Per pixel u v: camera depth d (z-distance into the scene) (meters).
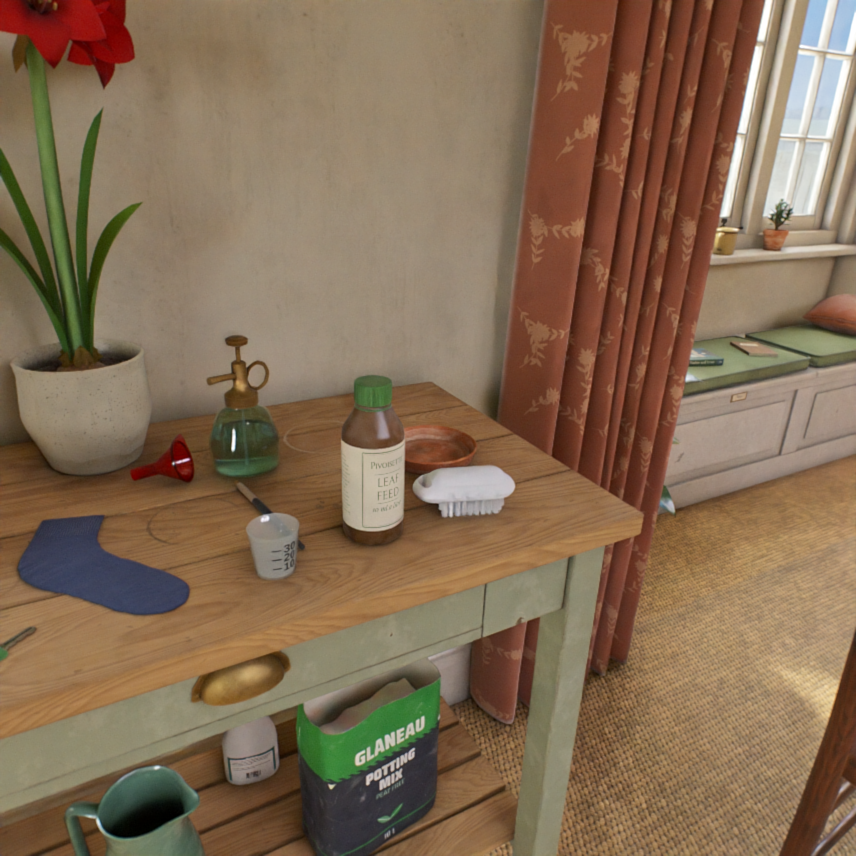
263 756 1.044
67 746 0.534
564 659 0.815
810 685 1.575
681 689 1.551
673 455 2.228
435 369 1.168
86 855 0.837
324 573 0.624
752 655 1.664
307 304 1.013
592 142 0.967
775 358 2.359
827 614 1.823
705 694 1.539
